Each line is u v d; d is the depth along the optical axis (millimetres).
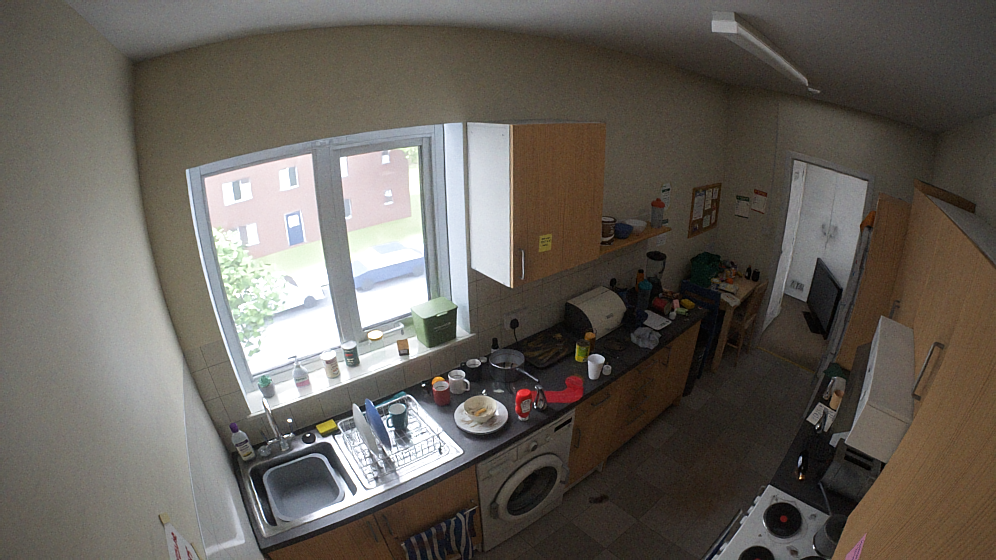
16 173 214
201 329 1322
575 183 1919
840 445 1232
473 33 1677
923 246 922
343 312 1910
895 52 662
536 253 1899
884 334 815
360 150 1738
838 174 3946
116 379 504
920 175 2020
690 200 3368
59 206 354
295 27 1163
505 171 1703
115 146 696
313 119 1392
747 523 1204
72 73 355
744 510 2110
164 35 710
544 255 1935
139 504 387
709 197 3588
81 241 448
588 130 1866
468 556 1770
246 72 1151
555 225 1920
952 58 456
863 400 656
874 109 1991
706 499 2267
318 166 1620
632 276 3091
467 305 2180
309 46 1268
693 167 3252
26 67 200
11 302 196
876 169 2393
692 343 2891
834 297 3671
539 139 1702
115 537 261
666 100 2739
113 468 354
